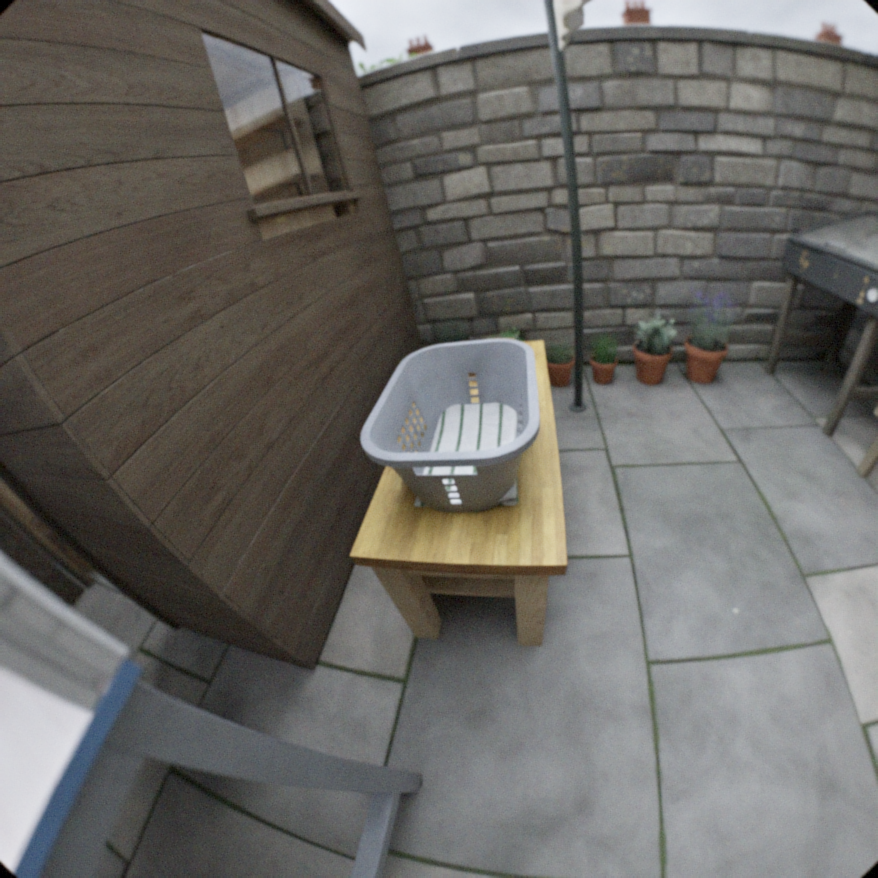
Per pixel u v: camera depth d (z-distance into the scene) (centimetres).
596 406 174.6
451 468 82.6
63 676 11.9
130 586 93.2
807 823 35.8
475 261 182.0
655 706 70.1
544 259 175.5
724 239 143.9
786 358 172.3
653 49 98.8
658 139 123.4
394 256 175.4
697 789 51.5
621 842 47.9
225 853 52.9
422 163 153.8
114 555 73.5
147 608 100.8
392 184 163.8
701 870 37.9
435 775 68.4
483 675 87.9
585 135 132.1
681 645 79.9
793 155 107.3
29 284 31.6
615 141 129.8
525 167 146.9
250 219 75.9
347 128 121.2
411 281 196.9
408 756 73.1
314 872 50.7
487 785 64.7
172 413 58.5
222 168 64.7
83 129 33.4
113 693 14.4
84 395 41.6
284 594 87.0
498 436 85.9
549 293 185.7
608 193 147.3
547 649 90.0
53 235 33.7
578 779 61.4
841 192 107.1
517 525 67.7
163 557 59.8
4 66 18.6
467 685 86.4
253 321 80.5
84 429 41.6
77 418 40.4
